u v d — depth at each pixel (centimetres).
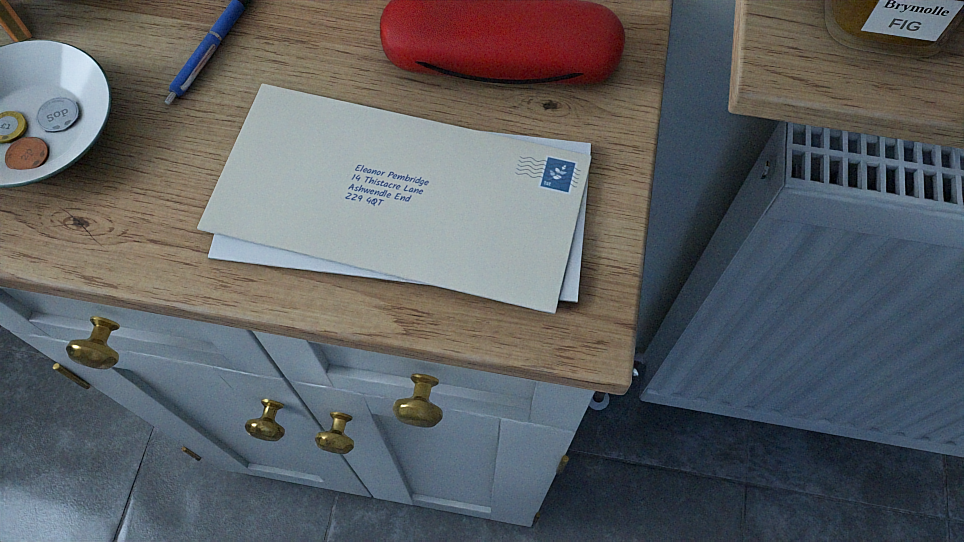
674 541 121.2
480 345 46.9
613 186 51.4
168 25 56.1
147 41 55.5
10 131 51.1
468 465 85.9
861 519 122.9
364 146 51.4
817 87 44.9
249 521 121.5
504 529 121.5
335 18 56.6
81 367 72.3
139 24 56.1
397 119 52.3
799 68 45.4
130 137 52.4
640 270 49.1
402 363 56.6
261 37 55.8
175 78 53.1
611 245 49.7
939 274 68.6
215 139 52.4
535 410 58.5
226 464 111.8
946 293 71.4
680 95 69.1
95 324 56.8
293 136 51.7
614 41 51.7
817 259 70.0
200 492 123.1
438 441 77.8
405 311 47.7
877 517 123.0
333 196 49.9
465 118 53.3
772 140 66.1
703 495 124.0
